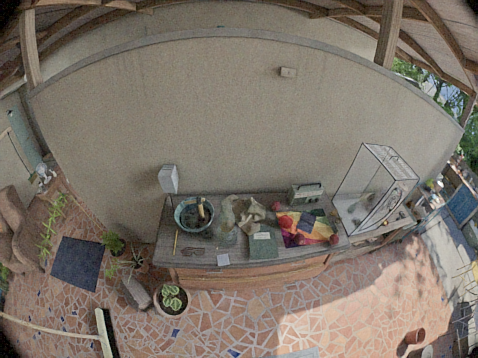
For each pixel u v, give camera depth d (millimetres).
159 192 1092
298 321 1144
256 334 1067
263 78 662
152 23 1664
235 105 744
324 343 945
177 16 1680
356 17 1224
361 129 876
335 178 1170
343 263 1560
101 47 1650
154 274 1391
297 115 803
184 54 547
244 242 892
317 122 837
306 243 893
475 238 1057
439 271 1152
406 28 722
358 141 941
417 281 1182
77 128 649
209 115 766
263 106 759
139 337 886
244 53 577
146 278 1343
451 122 779
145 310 1072
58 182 1499
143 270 1302
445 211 2040
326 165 1067
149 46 488
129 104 651
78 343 558
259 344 994
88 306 924
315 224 990
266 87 693
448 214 1965
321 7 1316
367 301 1186
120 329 883
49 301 706
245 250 858
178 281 988
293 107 771
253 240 890
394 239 1453
